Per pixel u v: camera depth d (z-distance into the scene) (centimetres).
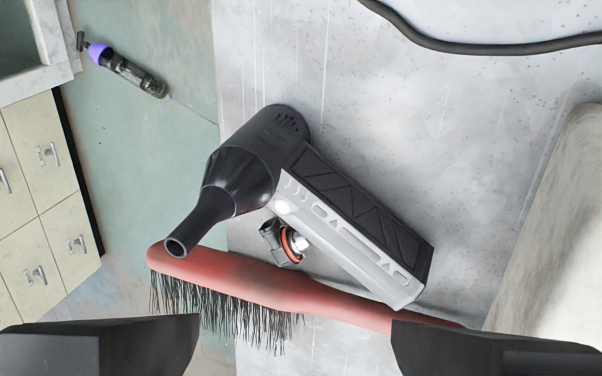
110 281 230.1
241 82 31.3
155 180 175.4
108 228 206.1
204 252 40.5
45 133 164.8
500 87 24.5
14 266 166.7
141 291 222.4
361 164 30.6
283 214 27.8
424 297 34.3
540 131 24.8
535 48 22.4
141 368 13.1
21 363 10.7
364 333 39.2
